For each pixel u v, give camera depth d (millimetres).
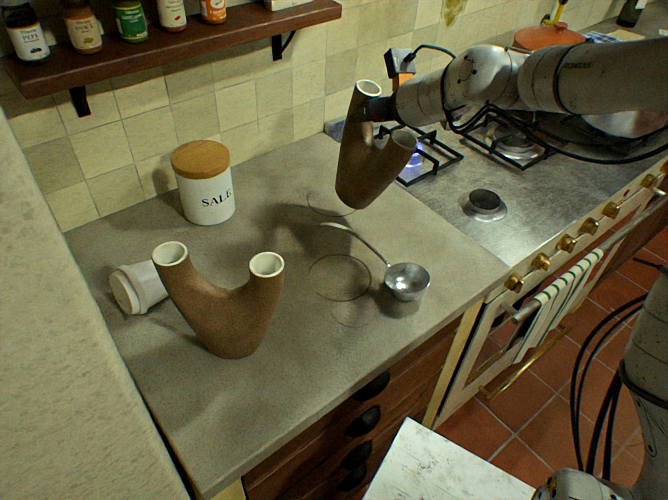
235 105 1078
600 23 1958
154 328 838
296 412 741
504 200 1195
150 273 824
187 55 823
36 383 290
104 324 307
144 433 394
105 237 988
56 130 866
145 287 811
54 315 269
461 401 1584
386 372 911
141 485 438
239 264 950
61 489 366
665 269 410
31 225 231
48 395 301
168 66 929
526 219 1147
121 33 783
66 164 913
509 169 1288
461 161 1305
